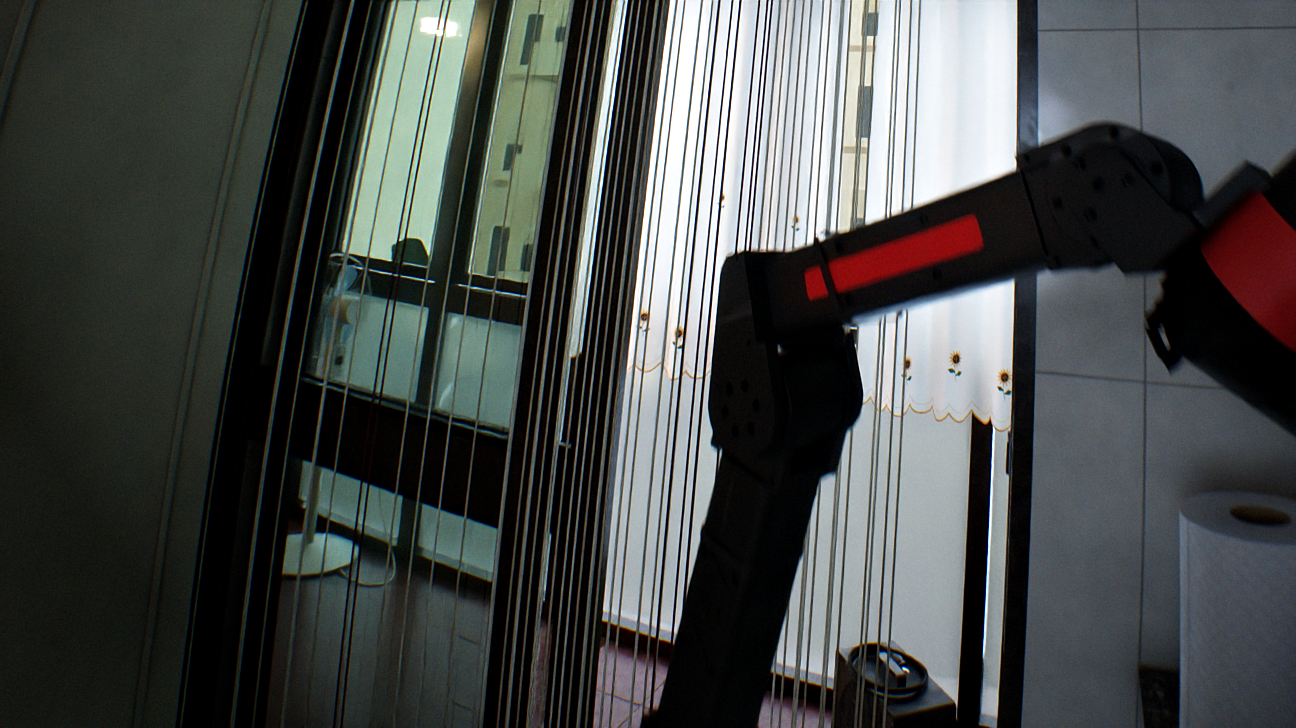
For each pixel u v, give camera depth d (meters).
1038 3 0.950
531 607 1.046
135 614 0.897
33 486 0.807
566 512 1.095
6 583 0.765
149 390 0.956
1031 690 0.738
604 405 1.124
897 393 1.964
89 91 0.912
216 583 1.234
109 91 0.936
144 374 0.952
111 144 0.936
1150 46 0.891
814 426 0.436
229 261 1.085
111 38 0.941
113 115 0.940
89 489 0.867
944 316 1.993
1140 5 0.908
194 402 1.014
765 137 2.377
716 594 0.426
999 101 2.117
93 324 0.897
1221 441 0.752
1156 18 0.898
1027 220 0.367
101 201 0.919
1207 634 0.503
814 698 1.920
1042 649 0.747
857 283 0.422
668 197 2.397
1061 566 0.766
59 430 0.843
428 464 1.154
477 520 1.104
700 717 0.409
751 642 0.422
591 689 1.018
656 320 2.298
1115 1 0.919
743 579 0.418
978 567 1.906
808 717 1.842
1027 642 0.753
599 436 1.112
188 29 1.043
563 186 1.214
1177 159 0.350
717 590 0.426
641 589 0.863
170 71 1.016
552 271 1.177
